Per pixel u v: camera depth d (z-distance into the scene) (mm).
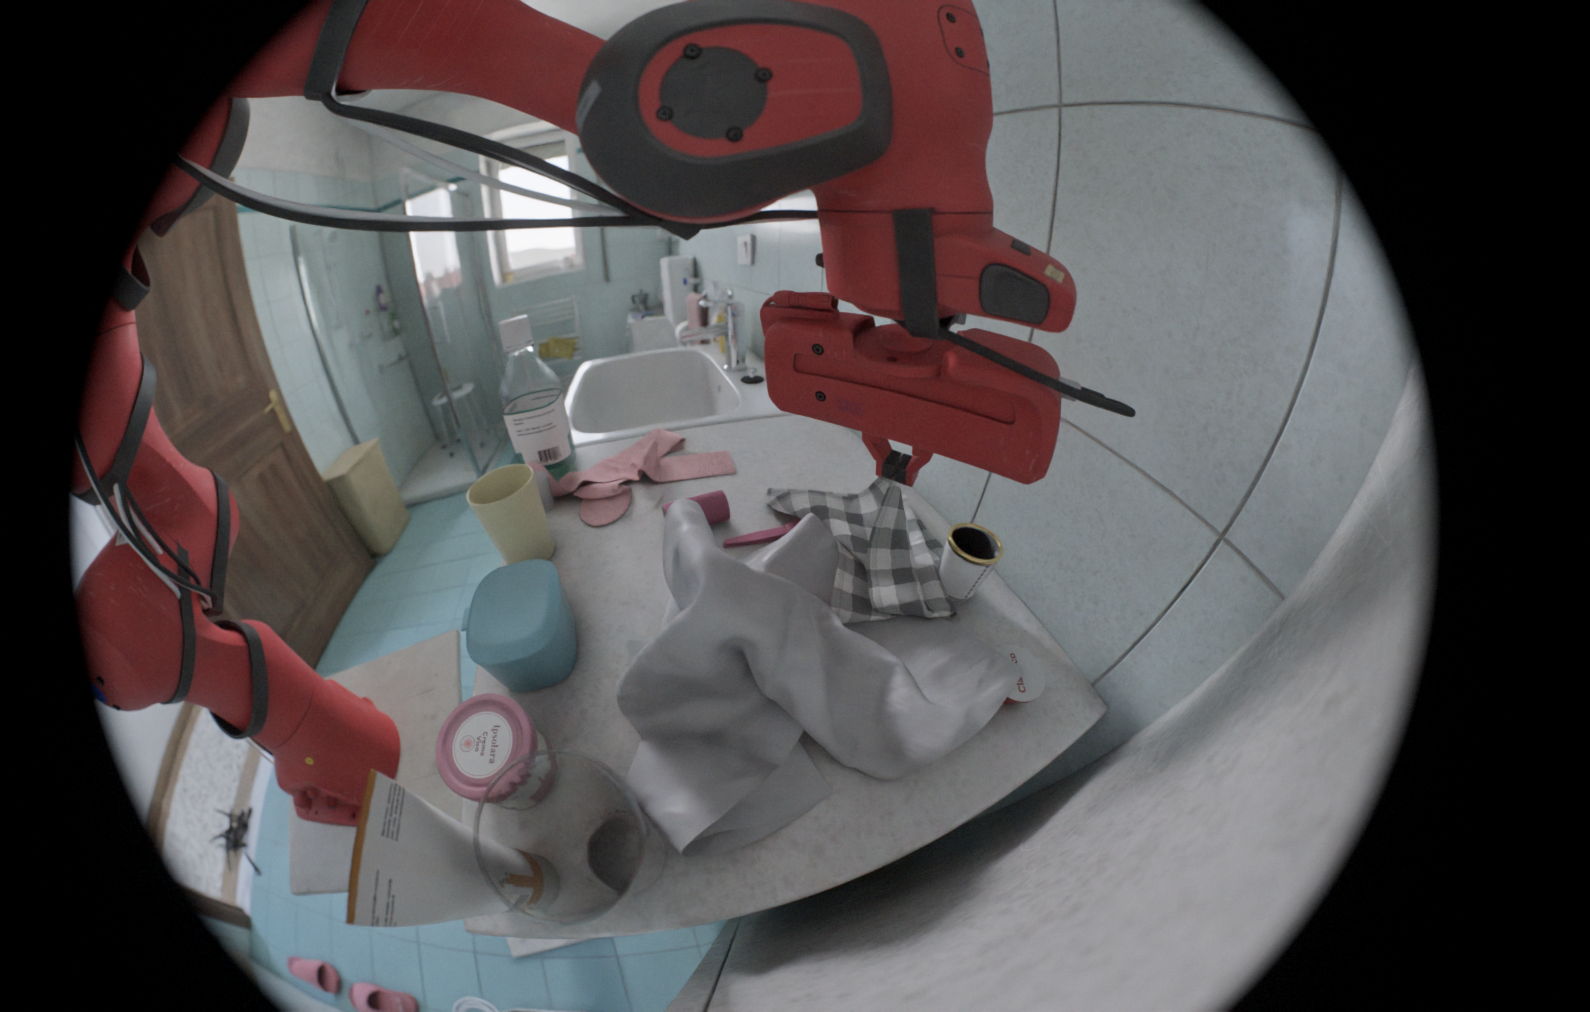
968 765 194
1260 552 95
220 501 128
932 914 105
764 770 194
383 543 1495
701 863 158
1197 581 139
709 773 180
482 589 242
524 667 215
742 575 191
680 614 183
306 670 204
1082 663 236
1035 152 158
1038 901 63
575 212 2062
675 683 205
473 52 66
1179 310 118
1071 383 150
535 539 322
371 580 1371
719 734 219
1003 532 318
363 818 59
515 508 291
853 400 236
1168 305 124
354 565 1298
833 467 480
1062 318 113
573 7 675
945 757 201
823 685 200
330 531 1154
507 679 218
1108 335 174
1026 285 114
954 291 133
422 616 1242
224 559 128
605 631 286
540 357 2428
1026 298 118
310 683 200
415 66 51
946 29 52
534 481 311
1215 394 112
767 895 143
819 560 320
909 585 275
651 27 50
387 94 693
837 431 564
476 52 67
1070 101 106
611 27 938
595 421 851
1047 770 264
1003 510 314
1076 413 219
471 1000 275
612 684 249
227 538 134
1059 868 77
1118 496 197
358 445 1434
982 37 55
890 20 53
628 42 54
